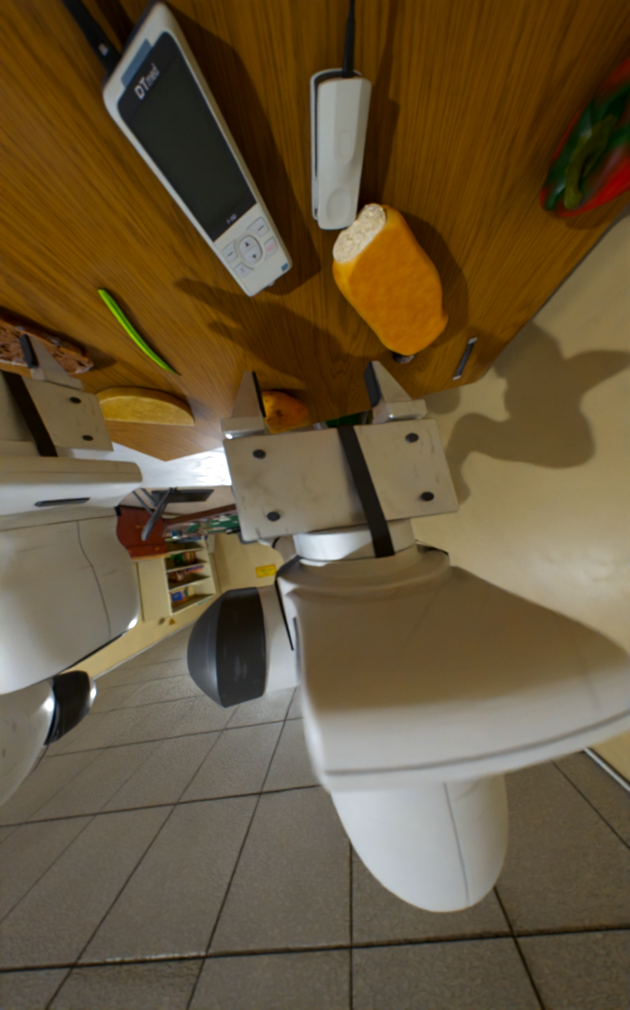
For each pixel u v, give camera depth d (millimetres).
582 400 372
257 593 189
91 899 619
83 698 336
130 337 259
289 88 137
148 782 932
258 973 458
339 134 145
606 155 161
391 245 191
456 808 75
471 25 130
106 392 315
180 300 234
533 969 405
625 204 234
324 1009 410
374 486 98
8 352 237
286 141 155
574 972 395
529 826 580
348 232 194
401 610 62
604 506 403
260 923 519
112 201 164
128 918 570
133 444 468
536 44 140
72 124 134
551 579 588
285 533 102
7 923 608
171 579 3252
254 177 167
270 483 103
